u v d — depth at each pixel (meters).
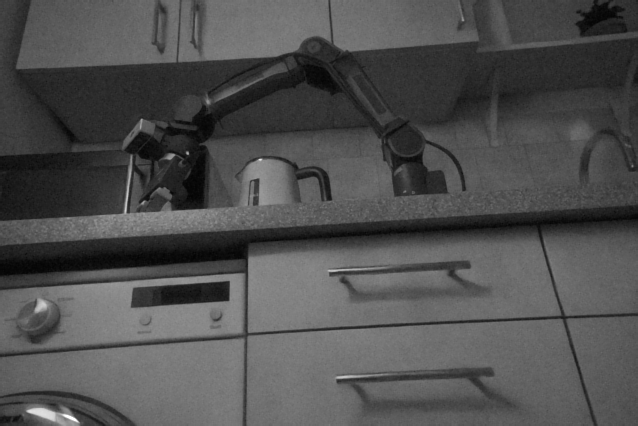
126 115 1.393
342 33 1.229
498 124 1.485
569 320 0.670
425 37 1.213
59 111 1.366
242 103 0.965
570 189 0.707
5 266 0.781
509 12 1.673
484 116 1.495
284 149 1.477
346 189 1.413
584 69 1.444
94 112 1.375
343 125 1.490
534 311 0.676
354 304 0.688
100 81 1.261
